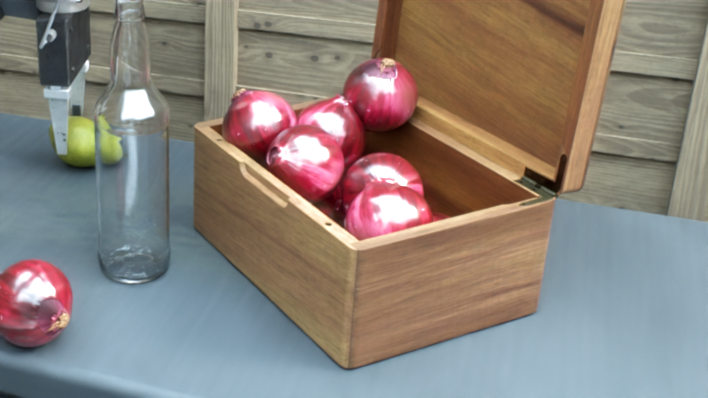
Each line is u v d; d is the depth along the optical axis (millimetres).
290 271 996
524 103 1031
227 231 1102
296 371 943
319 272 948
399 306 936
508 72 1046
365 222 937
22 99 1619
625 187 1334
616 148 1315
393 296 928
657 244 1145
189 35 1475
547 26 994
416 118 1147
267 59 1446
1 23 1580
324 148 1021
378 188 951
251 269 1068
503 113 1059
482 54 1076
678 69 1253
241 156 1061
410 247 915
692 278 1081
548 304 1039
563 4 974
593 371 941
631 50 1269
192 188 1271
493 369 944
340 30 1387
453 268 948
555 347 974
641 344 978
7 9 1246
